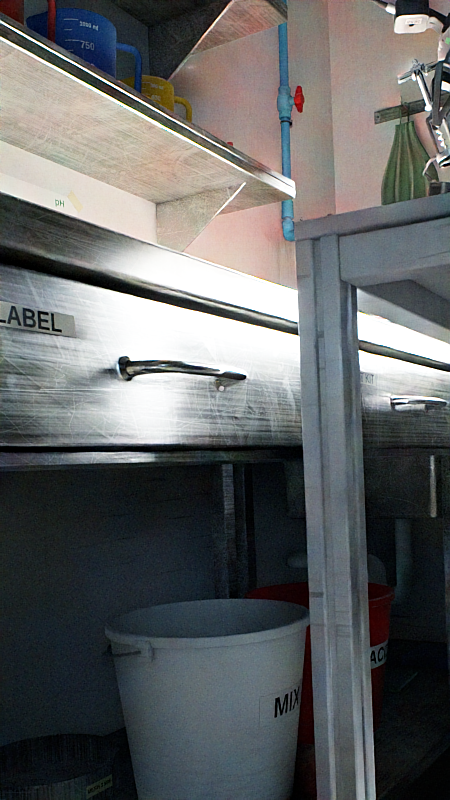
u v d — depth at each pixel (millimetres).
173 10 1509
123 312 629
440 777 1711
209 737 987
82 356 590
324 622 689
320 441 686
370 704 712
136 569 1518
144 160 1353
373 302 770
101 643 1433
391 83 2184
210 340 731
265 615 1209
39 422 553
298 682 1067
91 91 1100
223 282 722
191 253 1685
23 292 543
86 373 593
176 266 663
